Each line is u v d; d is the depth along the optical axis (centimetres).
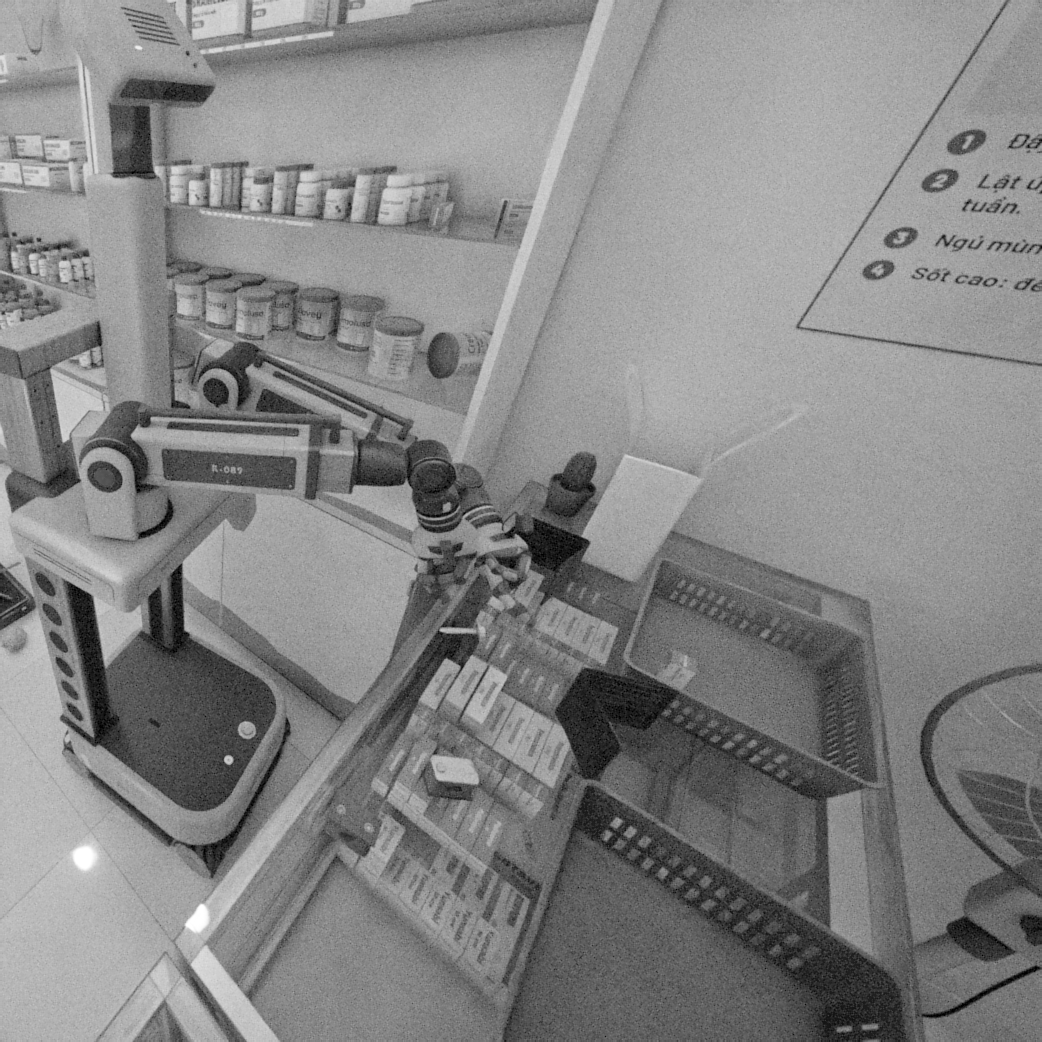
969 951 76.8
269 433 73.1
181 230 173.9
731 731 67.2
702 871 54.0
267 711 146.1
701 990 50.6
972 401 78.3
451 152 110.6
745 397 95.6
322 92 124.4
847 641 77.1
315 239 140.7
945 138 71.3
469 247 115.2
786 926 50.2
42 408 87.9
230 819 126.0
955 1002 108.2
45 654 194.1
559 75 94.1
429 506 71.2
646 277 98.8
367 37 100.1
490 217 109.2
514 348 102.3
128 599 78.1
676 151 89.7
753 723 73.0
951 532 84.6
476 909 97.1
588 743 67.2
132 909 130.0
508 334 94.8
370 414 96.8
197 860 130.5
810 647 80.1
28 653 194.5
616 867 59.0
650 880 57.7
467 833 77.7
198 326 186.2
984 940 75.2
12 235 235.6
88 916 129.0
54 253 193.8
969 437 79.8
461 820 79.2
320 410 94.8
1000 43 66.1
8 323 237.5
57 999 116.7
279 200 116.1
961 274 74.6
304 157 133.9
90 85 140.2
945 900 103.5
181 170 134.1
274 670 187.0
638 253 98.2
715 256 91.3
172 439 73.9
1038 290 70.9
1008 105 67.3
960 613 87.4
